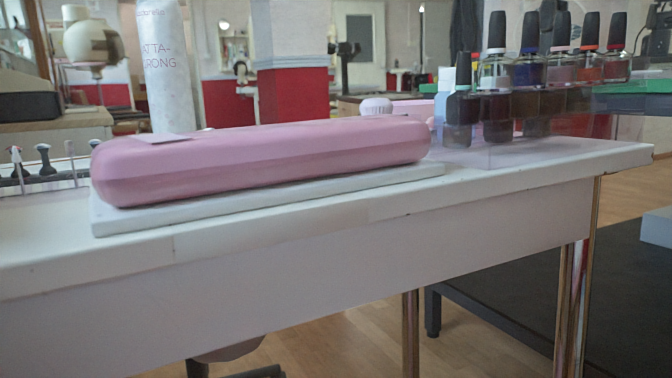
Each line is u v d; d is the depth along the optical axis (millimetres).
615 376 947
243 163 339
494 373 1327
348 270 395
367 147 388
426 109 773
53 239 303
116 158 303
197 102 10018
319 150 367
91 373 314
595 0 3375
